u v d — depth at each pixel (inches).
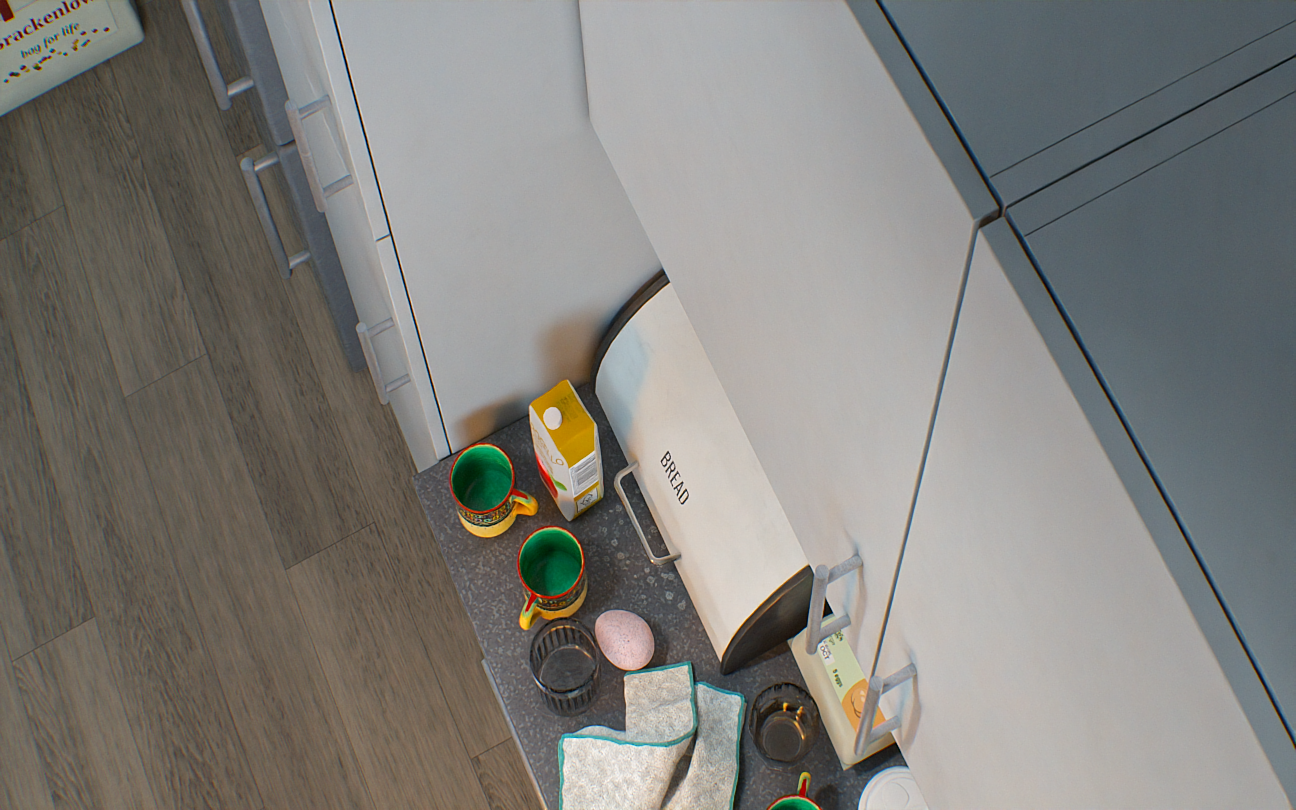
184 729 121.73
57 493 128.70
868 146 42.36
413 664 123.13
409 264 74.55
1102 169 38.18
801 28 43.61
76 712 122.34
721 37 50.42
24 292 135.22
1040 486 39.97
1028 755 48.26
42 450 130.06
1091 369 36.51
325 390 131.13
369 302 96.96
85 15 138.03
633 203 70.62
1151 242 37.48
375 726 121.54
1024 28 39.62
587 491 85.68
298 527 127.16
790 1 43.59
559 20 66.73
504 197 74.22
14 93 140.59
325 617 124.57
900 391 47.28
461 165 70.92
